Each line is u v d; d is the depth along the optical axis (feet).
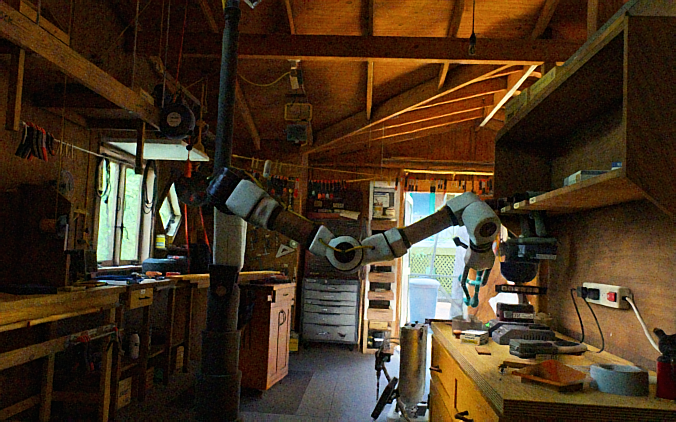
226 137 5.960
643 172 3.656
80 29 13.023
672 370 3.635
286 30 15.047
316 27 15.566
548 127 6.659
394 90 18.463
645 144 3.666
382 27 15.386
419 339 11.375
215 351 5.712
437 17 14.846
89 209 13.800
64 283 10.955
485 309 24.160
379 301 23.769
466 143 24.633
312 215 22.875
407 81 17.896
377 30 15.525
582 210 6.277
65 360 12.987
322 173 24.972
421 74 17.466
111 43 14.576
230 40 6.017
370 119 19.539
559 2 14.020
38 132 8.421
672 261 4.443
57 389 12.698
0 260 10.533
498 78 18.955
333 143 22.940
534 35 14.869
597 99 5.438
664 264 4.561
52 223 10.709
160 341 16.177
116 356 12.300
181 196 20.498
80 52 13.067
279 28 15.711
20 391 11.324
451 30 14.870
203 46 15.195
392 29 15.442
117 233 15.936
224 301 5.776
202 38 15.212
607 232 5.674
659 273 4.633
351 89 18.571
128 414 12.684
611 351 5.587
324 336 22.088
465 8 14.442
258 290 14.646
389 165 24.503
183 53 15.231
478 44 14.699
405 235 4.949
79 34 12.989
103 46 14.156
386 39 14.871
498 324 6.351
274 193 18.795
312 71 17.687
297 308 23.014
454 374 5.464
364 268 21.919
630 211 5.194
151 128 13.187
